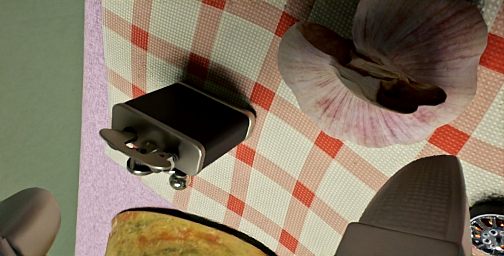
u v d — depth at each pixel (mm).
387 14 102
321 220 184
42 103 285
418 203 62
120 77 209
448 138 142
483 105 133
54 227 143
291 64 117
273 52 161
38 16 247
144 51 194
